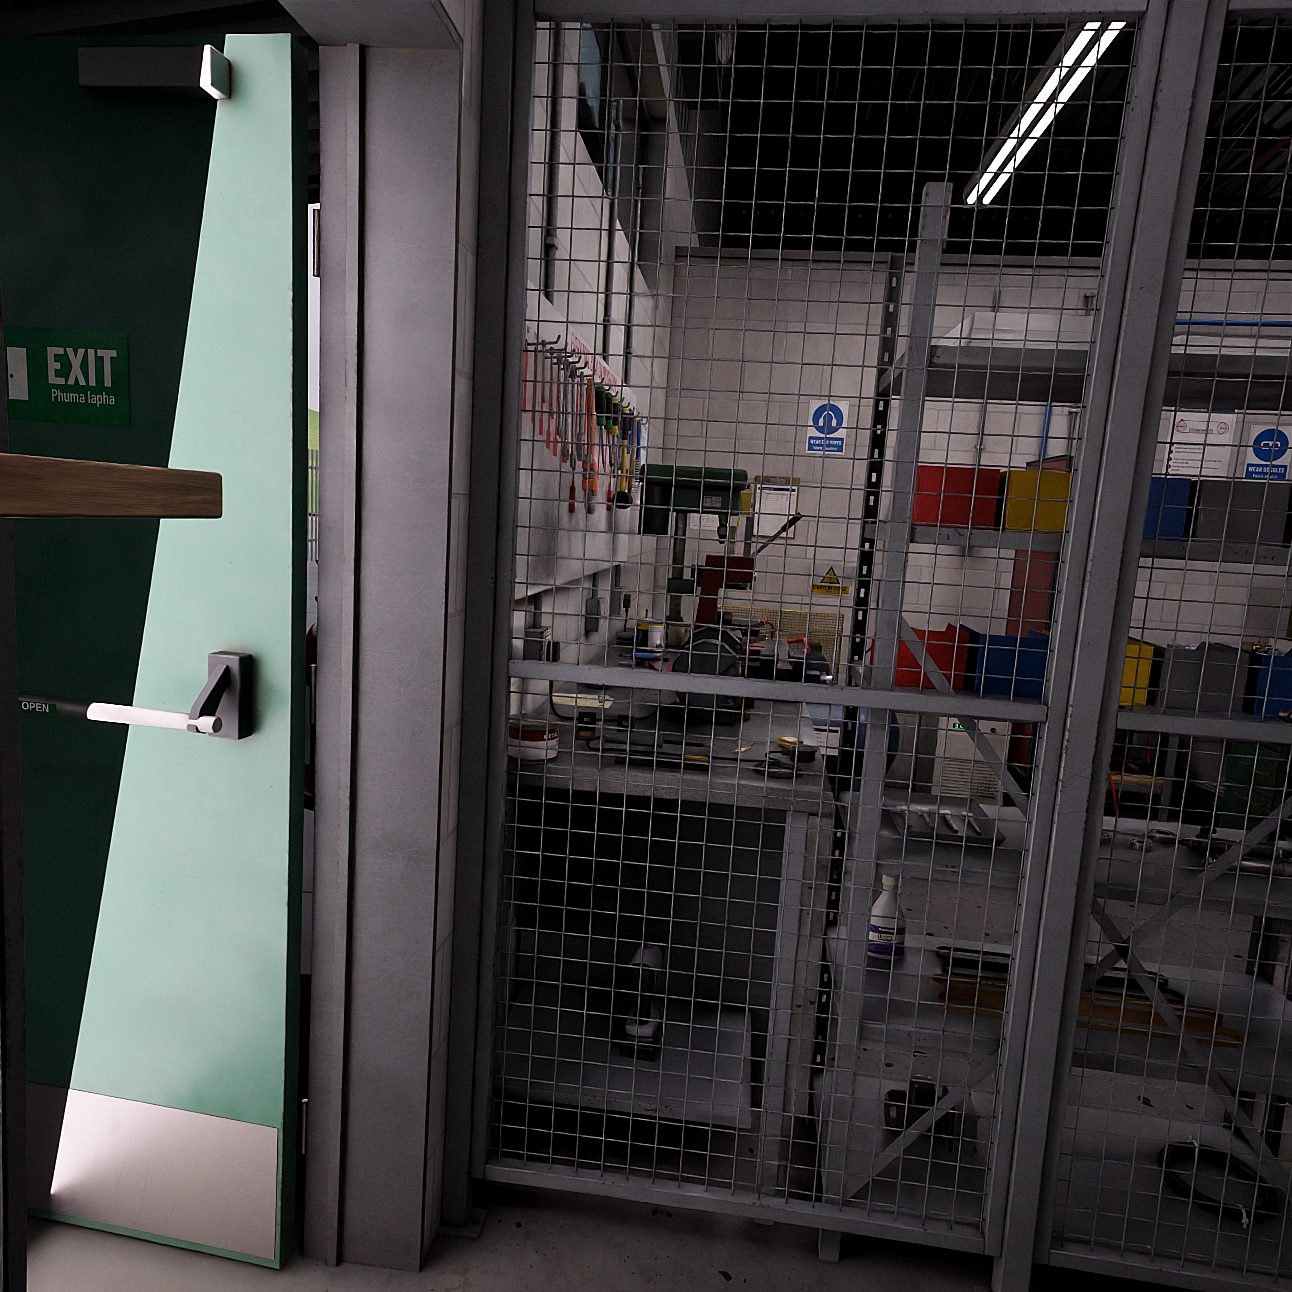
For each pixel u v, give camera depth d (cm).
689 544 489.3
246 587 150.3
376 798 156.8
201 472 38.6
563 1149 201.4
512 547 160.4
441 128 140.8
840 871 208.9
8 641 62.3
